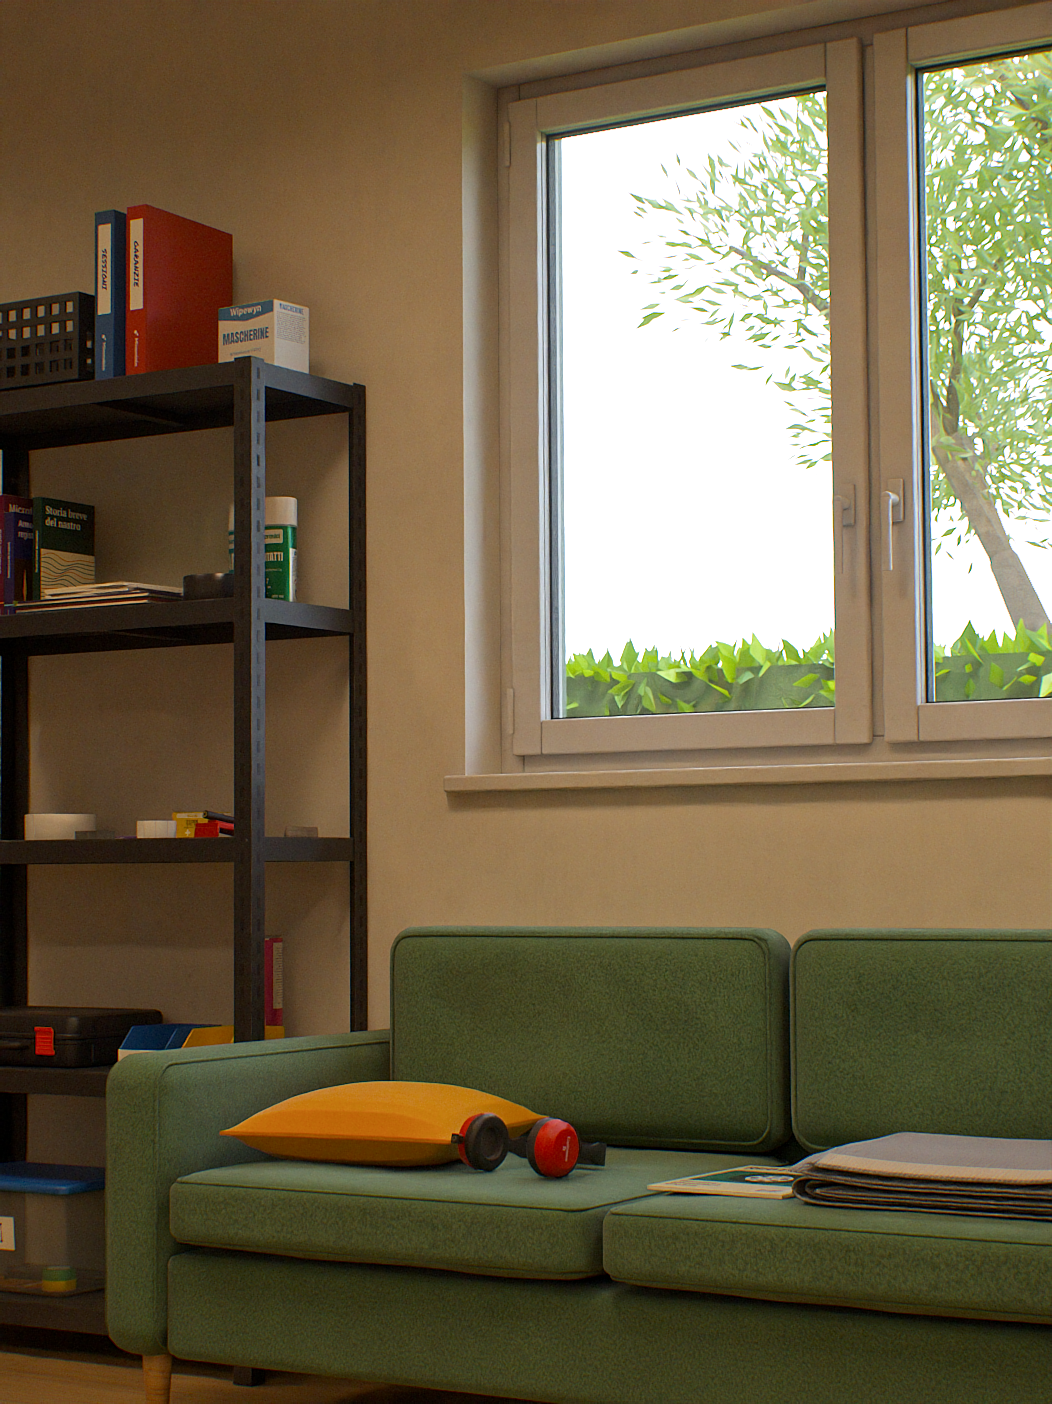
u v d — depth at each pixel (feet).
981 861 13.500
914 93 14.366
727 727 14.661
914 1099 12.578
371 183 15.781
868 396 14.386
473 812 15.163
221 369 14.878
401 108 15.691
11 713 17.039
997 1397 10.459
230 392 15.665
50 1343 15.764
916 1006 12.621
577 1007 13.623
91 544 16.465
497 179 15.756
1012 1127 12.296
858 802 13.882
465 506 15.320
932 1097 12.519
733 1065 13.132
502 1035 13.898
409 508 15.511
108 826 16.614
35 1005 16.862
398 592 15.522
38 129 17.239
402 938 14.287
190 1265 12.648
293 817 15.846
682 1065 13.267
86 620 15.317
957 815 13.582
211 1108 13.058
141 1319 12.714
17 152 17.328
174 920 16.292
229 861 16.048
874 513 14.331
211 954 16.125
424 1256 11.825
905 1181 10.923
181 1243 12.832
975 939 12.531
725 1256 11.020
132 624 15.130
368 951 15.504
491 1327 11.727
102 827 16.640
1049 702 13.669
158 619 15.029
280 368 15.000
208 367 14.929
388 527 15.584
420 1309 11.932
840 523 14.189
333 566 15.784
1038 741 13.766
